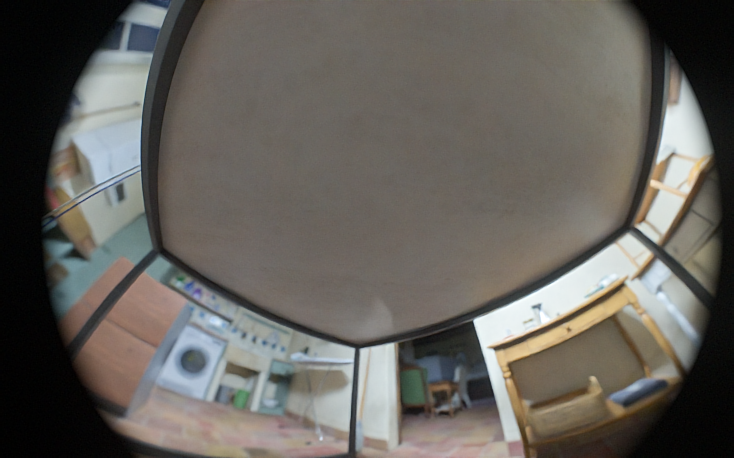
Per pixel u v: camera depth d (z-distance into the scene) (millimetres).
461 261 454
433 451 755
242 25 120
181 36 93
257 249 420
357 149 267
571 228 381
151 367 412
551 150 246
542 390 607
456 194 321
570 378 539
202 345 1371
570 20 91
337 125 240
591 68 130
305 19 133
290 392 1896
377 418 1089
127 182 842
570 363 593
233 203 323
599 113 176
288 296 589
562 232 391
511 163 273
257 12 112
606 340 506
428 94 210
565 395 469
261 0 102
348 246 410
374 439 935
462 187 311
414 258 441
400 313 667
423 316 698
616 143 203
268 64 167
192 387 986
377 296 568
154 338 481
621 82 121
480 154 267
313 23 138
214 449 348
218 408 984
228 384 1575
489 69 176
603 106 165
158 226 346
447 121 235
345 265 457
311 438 973
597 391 320
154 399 456
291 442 791
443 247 416
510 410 643
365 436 988
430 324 774
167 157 228
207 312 1941
